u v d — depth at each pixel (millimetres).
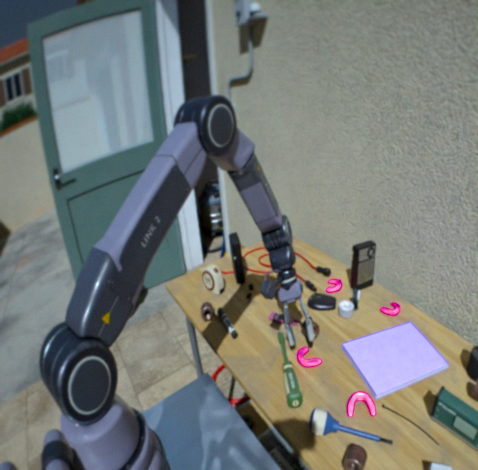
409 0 612
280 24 987
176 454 734
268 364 804
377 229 1028
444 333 868
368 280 1025
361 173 994
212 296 1036
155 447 506
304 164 1193
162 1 1757
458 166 722
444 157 744
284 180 1327
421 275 949
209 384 890
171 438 766
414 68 700
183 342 2200
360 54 807
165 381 1941
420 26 628
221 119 437
